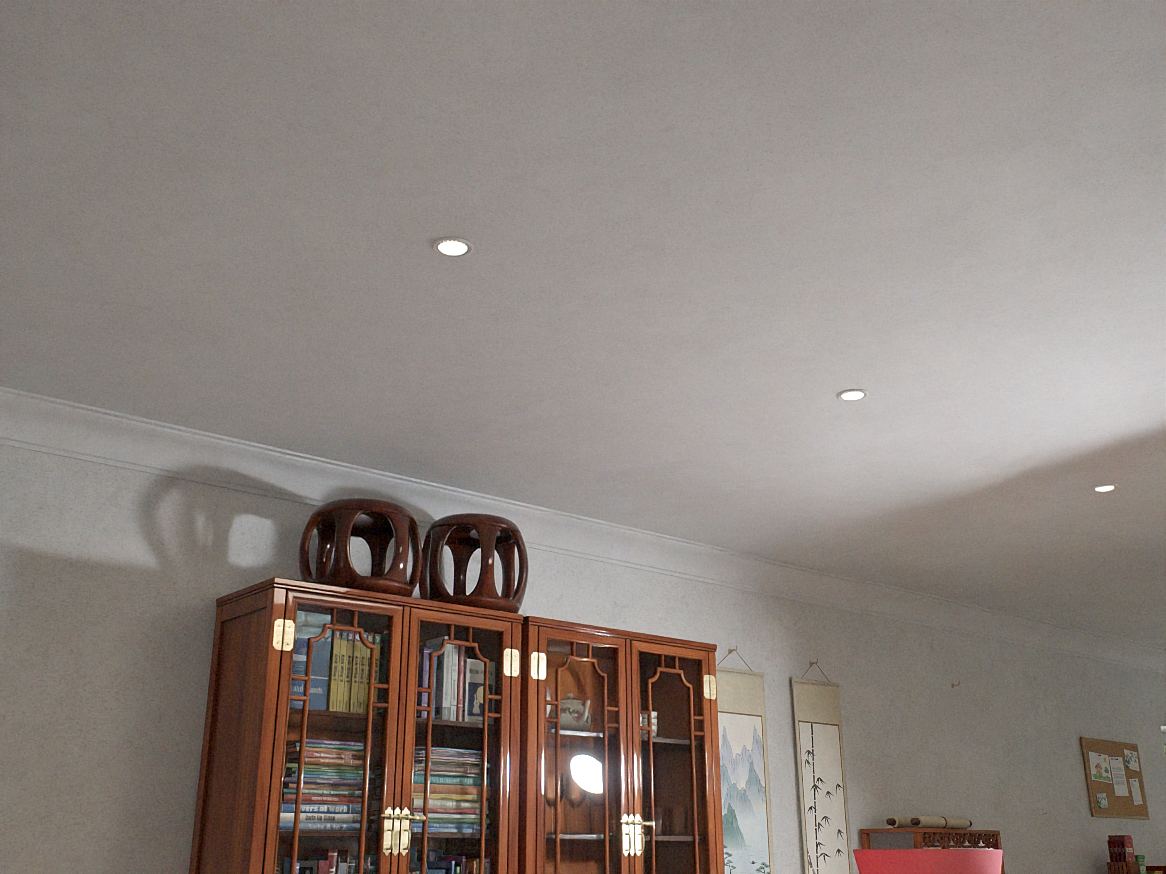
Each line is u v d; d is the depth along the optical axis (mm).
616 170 2291
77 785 3298
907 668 5867
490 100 2081
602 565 4752
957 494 4321
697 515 4579
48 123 2148
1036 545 5018
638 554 4857
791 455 3903
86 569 3462
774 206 2419
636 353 3116
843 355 3132
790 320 2928
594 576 4710
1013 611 6338
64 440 3496
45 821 3224
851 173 2304
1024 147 2224
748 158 2254
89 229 2504
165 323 2939
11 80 2031
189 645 3597
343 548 3607
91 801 3310
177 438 3648
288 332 2989
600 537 4713
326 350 3094
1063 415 3558
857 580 5603
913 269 2678
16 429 3417
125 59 1977
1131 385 3336
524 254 2607
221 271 2681
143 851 3363
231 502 3803
